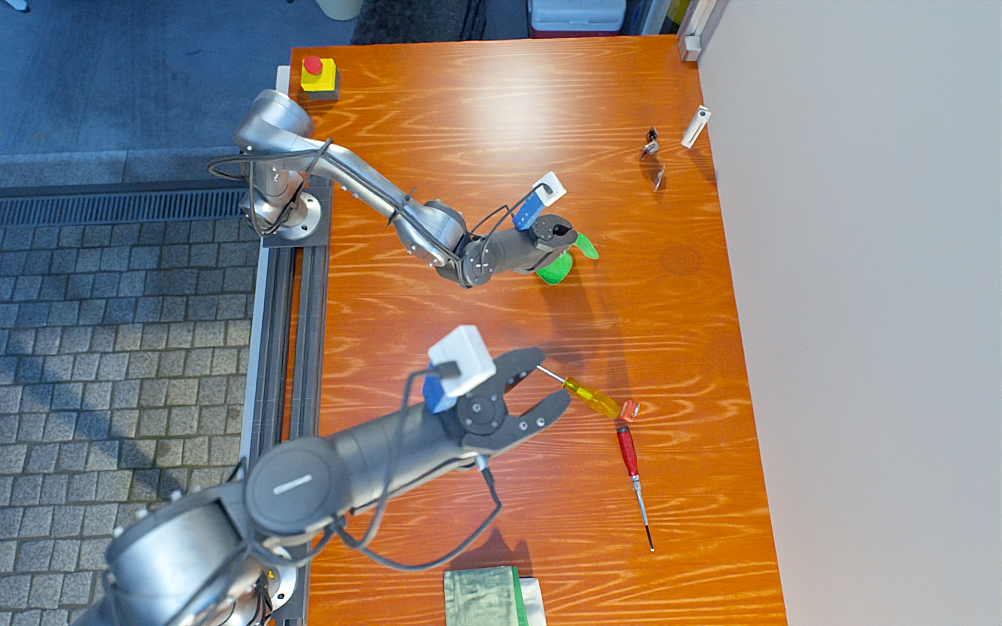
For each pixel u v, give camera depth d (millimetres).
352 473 335
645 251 993
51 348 1818
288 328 945
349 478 333
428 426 374
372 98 1088
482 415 388
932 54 506
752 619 823
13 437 1738
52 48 2162
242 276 1888
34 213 1962
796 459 778
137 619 265
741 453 891
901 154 550
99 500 1685
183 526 284
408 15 1771
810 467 742
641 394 919
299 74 1106
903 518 567
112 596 273
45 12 2213
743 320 936
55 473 1709
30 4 2225
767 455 866
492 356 939
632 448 870
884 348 586
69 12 2212
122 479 1699
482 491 877
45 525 1663
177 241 1928
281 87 1100
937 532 522
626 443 871
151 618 262
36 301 1870
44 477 1704
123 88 2107
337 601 832
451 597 830
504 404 415
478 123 1071
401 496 875
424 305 966
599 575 841
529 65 1109
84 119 2068
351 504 334
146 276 1894
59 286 1880
